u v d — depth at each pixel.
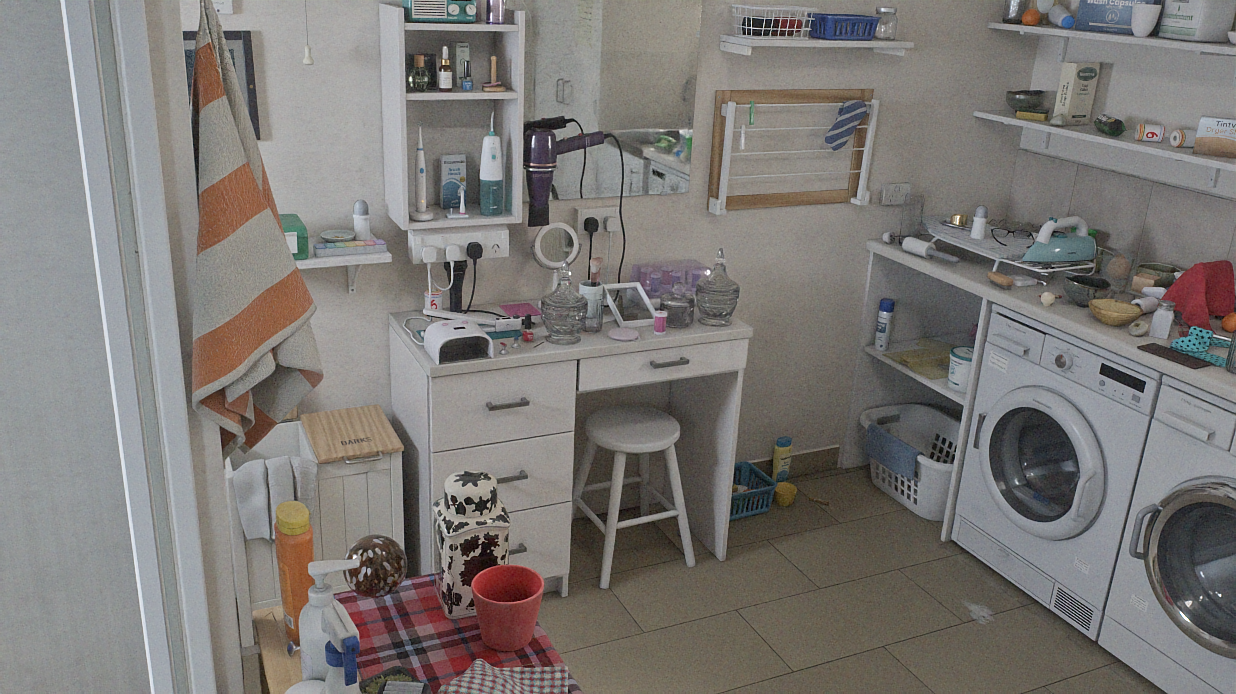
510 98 2.724
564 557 3.009
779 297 3.572
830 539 3.464
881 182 3.594
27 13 1.157
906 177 3.634
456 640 1.589
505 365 2.706
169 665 0.494
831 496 3.745
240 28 2.576
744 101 3.243
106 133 0.409
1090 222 3.555
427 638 1.590
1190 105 3.188
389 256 2.684
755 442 3.744
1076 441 2.894
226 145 1.297
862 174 3.481
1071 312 2.963
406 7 2.564
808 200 3.473
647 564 3.269
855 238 3.628
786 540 3.444
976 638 2.987
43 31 1.169
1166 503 2.655
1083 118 3.428
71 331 1.286
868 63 3.407
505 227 2.868
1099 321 2.897
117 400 0.443
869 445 3.734
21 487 1.322
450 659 1.546
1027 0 3.518
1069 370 2.944
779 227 3.474
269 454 2.917
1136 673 2.871
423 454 2.774
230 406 1.406
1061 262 3.161
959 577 3.284
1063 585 3.060
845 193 3.530
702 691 2.715
